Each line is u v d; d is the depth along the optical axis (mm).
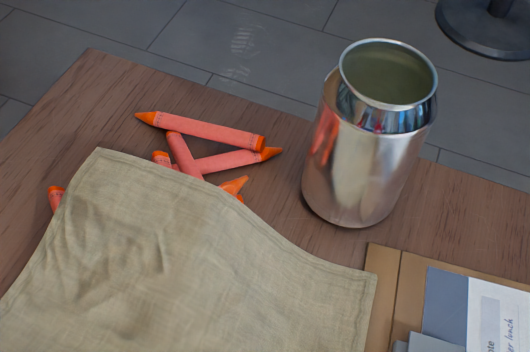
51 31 1592
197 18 1681
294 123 444
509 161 1427
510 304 357
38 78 1473
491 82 1609
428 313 349
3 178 390
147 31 1625
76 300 330
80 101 440
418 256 375
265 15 1716
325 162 346
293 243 377
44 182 391
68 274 338
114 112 436
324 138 336
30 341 320
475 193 416
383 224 392
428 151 1426
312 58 1611
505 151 1447
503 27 1712
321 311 347
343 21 1729
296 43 1646
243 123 440
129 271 330
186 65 1550
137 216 336
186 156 383
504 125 1506
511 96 1579
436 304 353
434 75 317
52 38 1574
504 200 414
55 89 446
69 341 318
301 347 332
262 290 343
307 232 383
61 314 328
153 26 1641
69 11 1652
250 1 1753
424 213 401
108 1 1696
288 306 345
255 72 1555
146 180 344
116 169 351
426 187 415
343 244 379
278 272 354
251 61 1582
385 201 361
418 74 345
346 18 1739
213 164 399
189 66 1548
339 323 341
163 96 451
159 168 349
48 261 345
